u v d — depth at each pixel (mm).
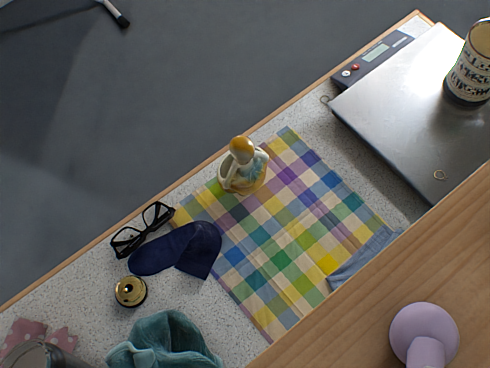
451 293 612
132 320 1052
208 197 1153
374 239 1108
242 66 2360
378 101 1191
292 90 2306
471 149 1140
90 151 2203
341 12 2471
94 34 2443
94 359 1024
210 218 1134
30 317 1058
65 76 2353
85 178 2155
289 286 1073
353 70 1247
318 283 1075
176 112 2271
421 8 2473
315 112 1235
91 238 2053
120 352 984
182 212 1136
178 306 1062
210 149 2198
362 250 1099
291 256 1098
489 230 641
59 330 1016
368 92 1201
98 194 2126
